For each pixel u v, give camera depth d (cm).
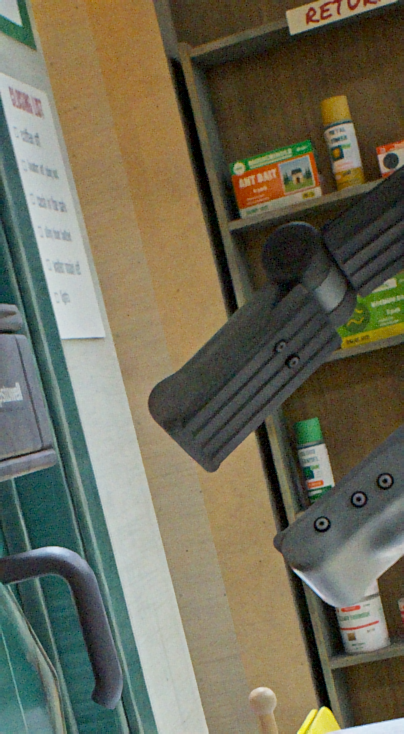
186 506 390.0
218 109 389.1
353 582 35.5
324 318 37.4
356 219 36.6
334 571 34.7
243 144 389.1
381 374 391.0
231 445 38.7
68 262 260.0
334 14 359.9
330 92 381.4
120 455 267.7
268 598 389.0
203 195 381.5
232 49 372.8
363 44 377.4
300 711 392.4
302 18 361.9
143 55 371.8
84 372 257.1
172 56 378.8
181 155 374.0
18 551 238.9
